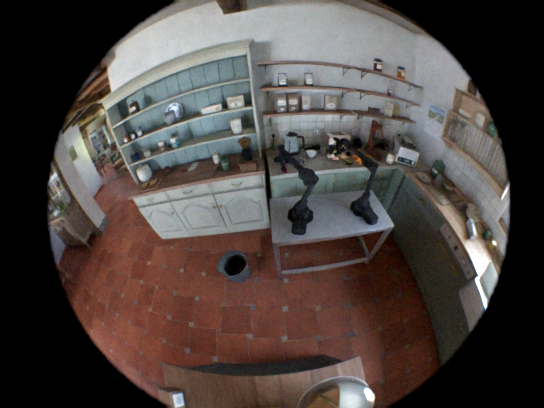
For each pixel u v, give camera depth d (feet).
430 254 3.922
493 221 2.105
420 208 4.396
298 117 5.574
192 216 6.168
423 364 2.169
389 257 5.721
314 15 2.797
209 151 5.999
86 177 9.521
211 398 1.093
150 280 5.413
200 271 5.883
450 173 4.117
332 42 3.594
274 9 2.600
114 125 3.657
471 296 1.766
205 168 5.630
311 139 6.251
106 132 15.844
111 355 2.191
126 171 13.891
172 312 4.544
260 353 3.725
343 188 5.834
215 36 3.097
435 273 3.575
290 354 3.672
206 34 2.958
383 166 5.145
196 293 5.204
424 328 3.246
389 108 4.960
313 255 6.218
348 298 4.843
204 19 2.480
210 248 6.667
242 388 1.312
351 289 5.063
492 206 2.157
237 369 2.329
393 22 2.390
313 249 6.408
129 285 5.065
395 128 6.032
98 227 6.893
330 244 6.502
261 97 4.970
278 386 1.355
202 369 1.940
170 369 1.350
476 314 1.317
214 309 4.801
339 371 1.443
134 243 6.828
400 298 4.416
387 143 6.085
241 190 5.659
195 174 5.404
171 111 4.111
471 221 2.644
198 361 3.325
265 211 6.487
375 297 4.681
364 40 3.382
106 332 2.959
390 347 3.212
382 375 2.515
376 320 4.071
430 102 4.041
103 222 7.502
